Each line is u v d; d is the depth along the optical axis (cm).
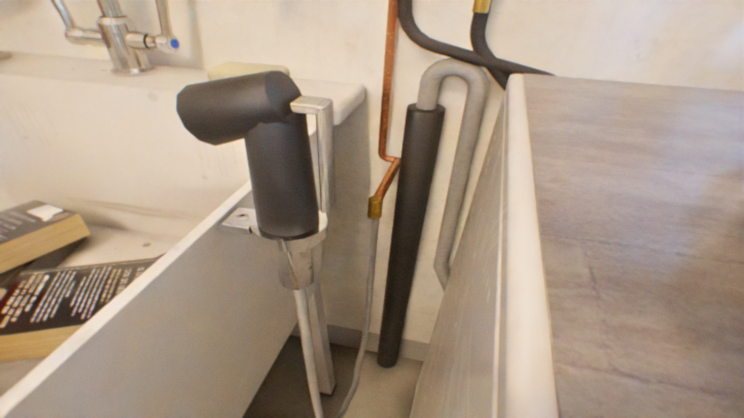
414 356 105.1
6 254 53.0
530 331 13.6
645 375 12.0
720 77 45.8
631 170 23.5
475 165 60.8
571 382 11.7
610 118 30.9
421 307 89.2
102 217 68.5
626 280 15.5
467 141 52.6
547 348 13.0
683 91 37.8
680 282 15.5
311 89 51.7
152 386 25.1
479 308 22.1
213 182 57.6
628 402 11.2
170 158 56.4
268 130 20.3
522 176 23.0
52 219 57.8
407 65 52.5
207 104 19.9
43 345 37.7
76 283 42.0
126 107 52.3
